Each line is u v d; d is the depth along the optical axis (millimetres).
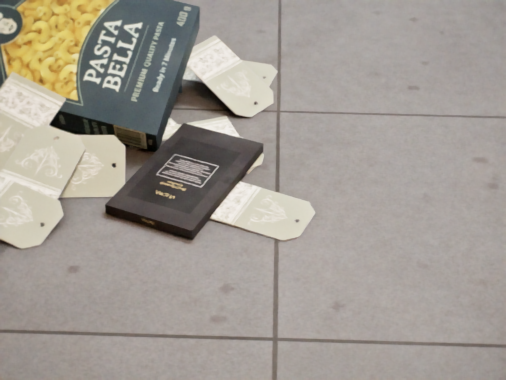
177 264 763
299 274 755
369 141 903
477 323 715
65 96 863
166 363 680
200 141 877
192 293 737
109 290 738
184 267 760
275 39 1058
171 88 871
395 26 1086
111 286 742
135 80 872
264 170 864
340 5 1126
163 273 754
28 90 862
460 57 1032
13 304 725
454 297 737
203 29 1074
